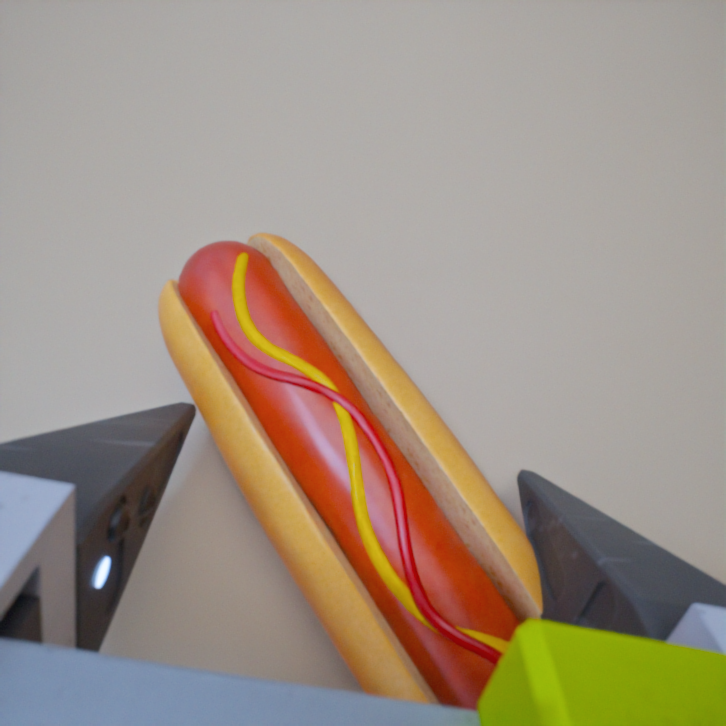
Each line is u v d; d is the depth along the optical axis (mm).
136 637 132
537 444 152
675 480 152
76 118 171
